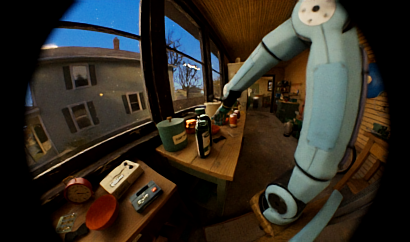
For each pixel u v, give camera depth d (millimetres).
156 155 628
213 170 352
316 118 91
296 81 2348
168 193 254
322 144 83
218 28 1215
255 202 243
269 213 168
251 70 224
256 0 499
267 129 2483
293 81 2574
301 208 105
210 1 600
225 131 709
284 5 431
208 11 785
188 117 926
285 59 141
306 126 117
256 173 1129
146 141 491
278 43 114
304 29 57
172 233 331
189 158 436
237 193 898
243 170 1228
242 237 385
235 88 331
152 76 534
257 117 3747
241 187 967
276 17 695
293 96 2700
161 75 578
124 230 115
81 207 110
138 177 309
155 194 227
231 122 755
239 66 1986
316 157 93
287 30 84
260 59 179
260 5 563
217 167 366
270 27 971
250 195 840
